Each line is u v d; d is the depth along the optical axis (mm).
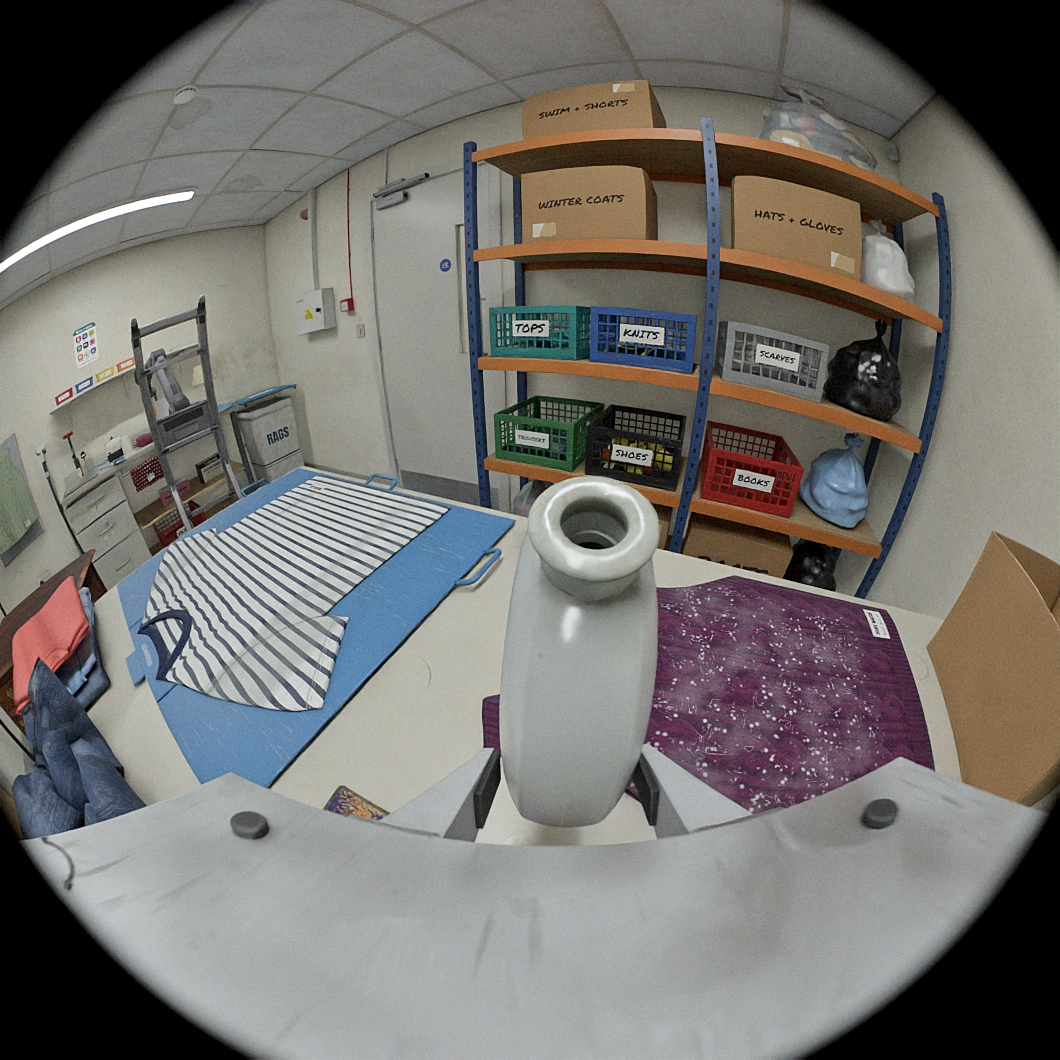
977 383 433
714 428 1527
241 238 1826
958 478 581
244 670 346
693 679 352
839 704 285
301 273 2068
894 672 294
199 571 503
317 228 1810
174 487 1427
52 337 636
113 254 838
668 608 446
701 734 295
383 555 555
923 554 757
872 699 276
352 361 2274
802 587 478
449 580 510
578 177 882
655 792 77
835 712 279
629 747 80
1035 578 151
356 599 474
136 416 1589
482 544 584
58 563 1057
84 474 1233
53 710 115
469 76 734
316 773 269
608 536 99
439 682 378
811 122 396
